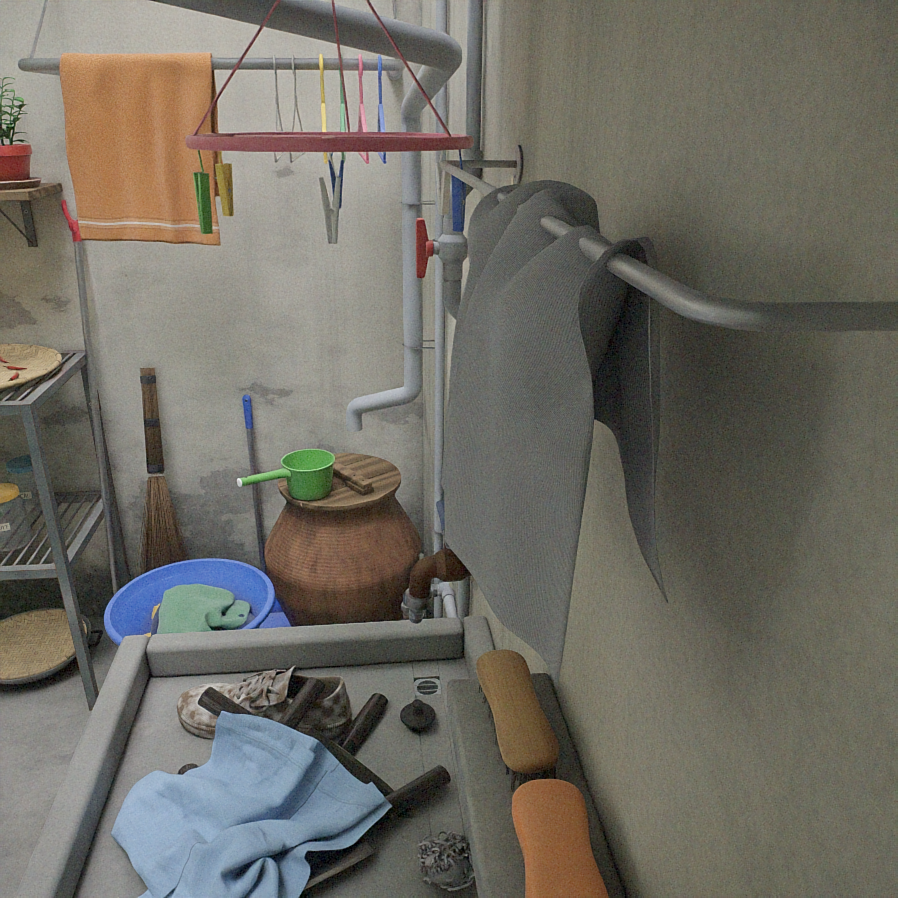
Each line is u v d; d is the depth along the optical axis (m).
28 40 1.852
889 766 0.271
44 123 1.929
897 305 0.211
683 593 0.451
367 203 2.103
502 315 0.352
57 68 1.631
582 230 0.322
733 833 0.395
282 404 2.302
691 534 0.437
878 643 0.276
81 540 2.063
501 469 0.366
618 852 0.588
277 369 2.258
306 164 2.045
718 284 0.392
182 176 1.748
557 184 0.430
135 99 1.661
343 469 2.113
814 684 0.318
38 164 1.965
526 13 0.789
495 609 0.402
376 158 2.059
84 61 1.624
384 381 2.310
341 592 2.029
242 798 0.870
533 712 0.687
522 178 0.842
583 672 0.672
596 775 0.642
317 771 0.921
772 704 0.353
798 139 0.314
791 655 0.335
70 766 0.913
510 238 0.396
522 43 0.814
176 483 2.362
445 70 0.988
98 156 1.695
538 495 0.346
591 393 0.294
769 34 0.332
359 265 2.167
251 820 0.864
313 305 2.196
